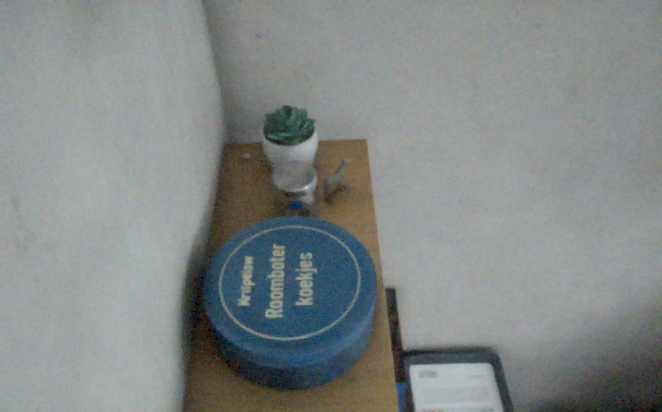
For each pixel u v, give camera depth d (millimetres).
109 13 425
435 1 773
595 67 855
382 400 589
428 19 792
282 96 882
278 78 858
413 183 1027
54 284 325
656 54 841
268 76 855
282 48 821
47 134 323
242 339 558
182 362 598
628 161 997
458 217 1097
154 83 532
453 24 798
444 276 1237
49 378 316
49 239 321
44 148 319
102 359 389
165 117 565
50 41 331
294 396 595
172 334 563
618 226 1125
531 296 1300
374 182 1023
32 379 298
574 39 819
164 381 531
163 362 530
